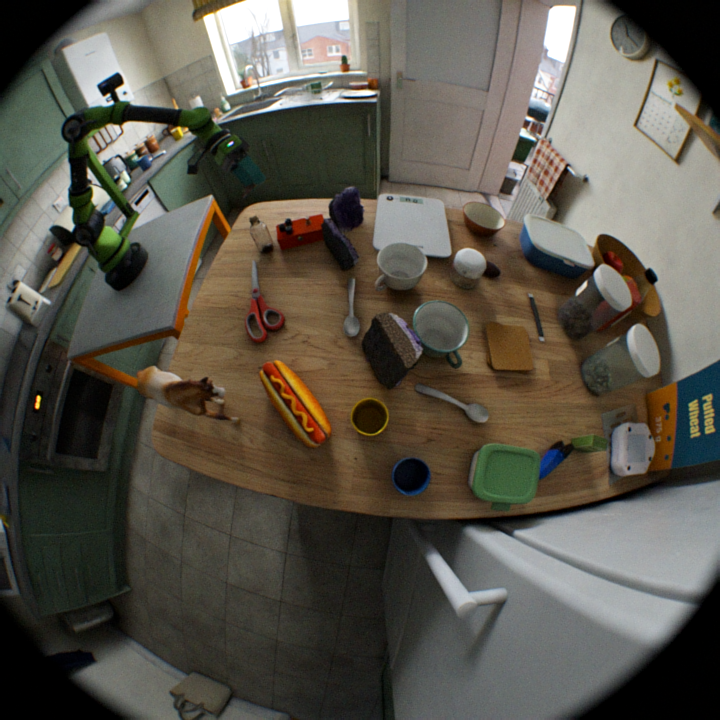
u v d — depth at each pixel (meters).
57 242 0.790
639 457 0.242
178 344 0.453
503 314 0.430
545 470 0.292
